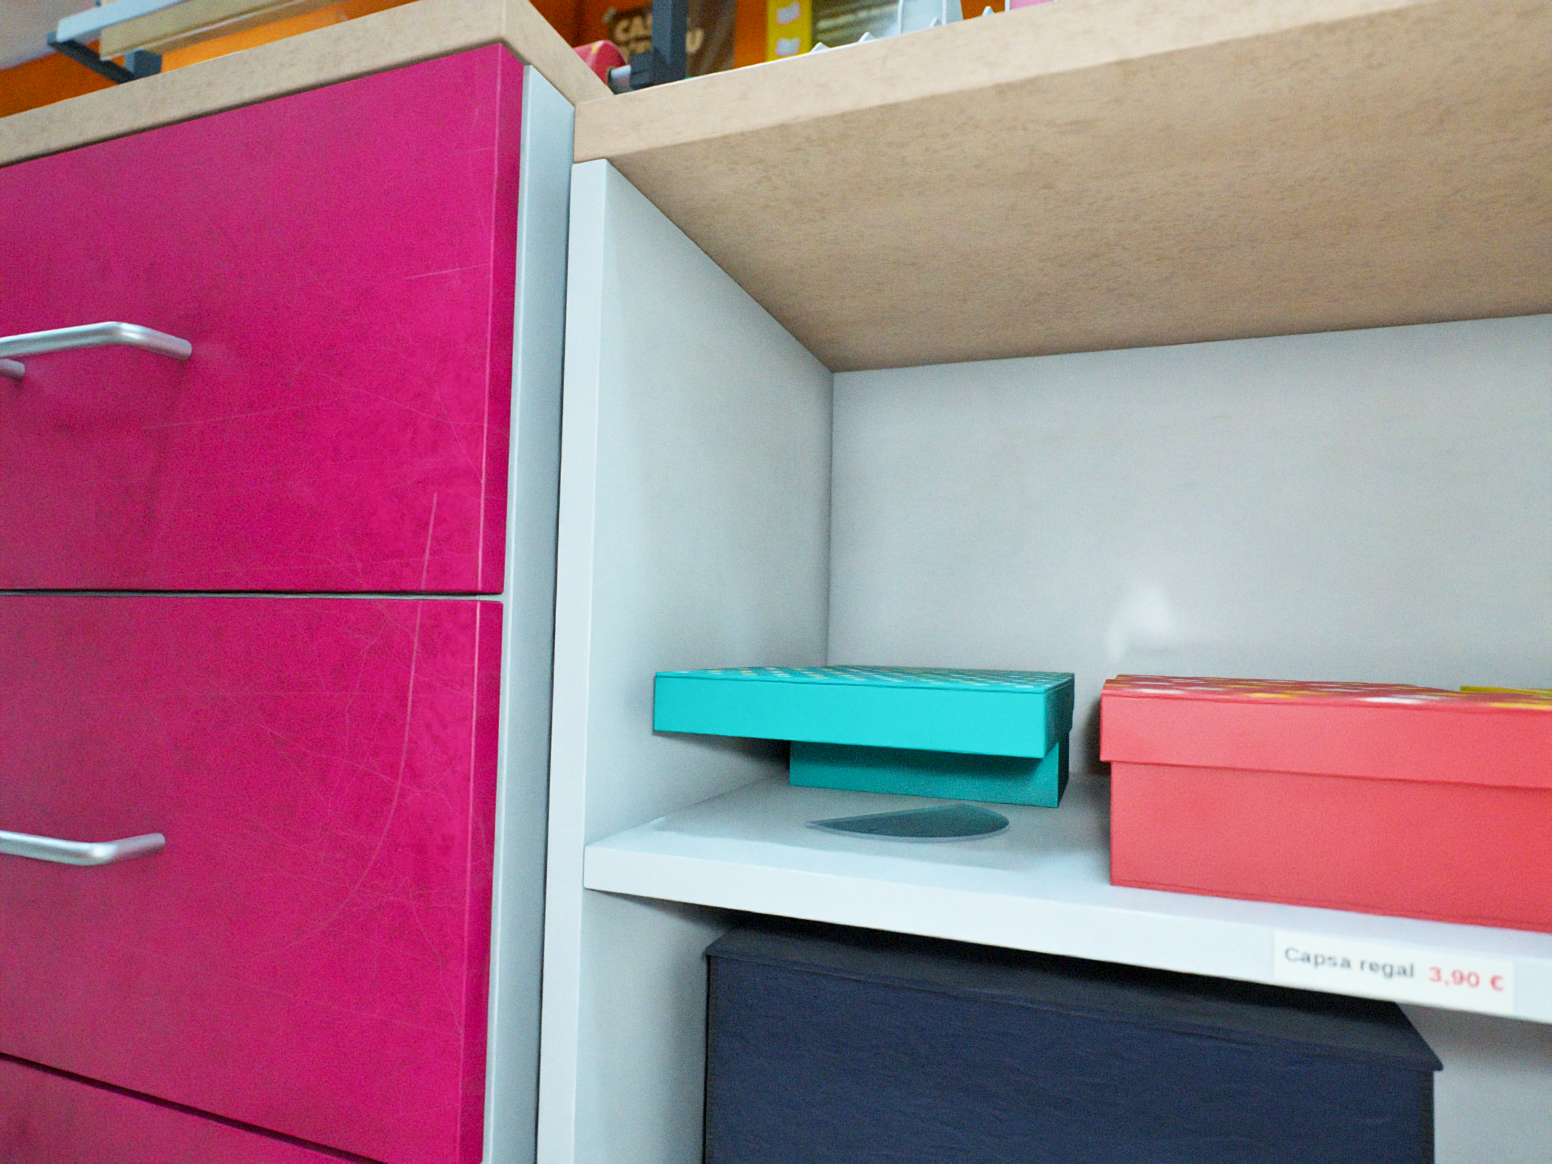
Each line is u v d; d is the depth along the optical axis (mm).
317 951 407
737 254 499
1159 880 334
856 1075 419
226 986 425
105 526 472
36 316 501
